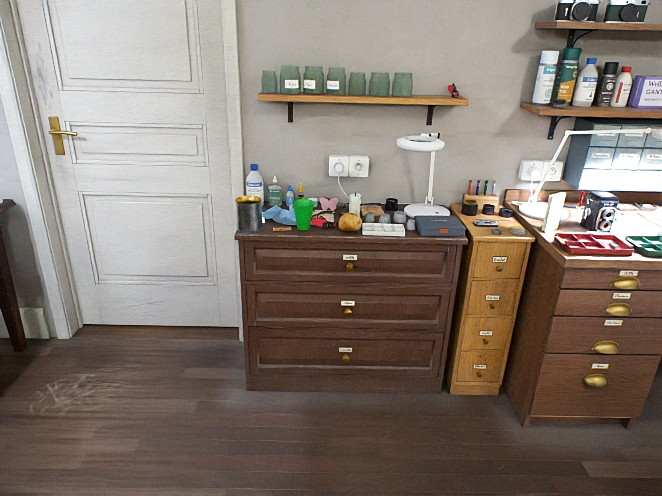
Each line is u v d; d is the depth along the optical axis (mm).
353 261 1896
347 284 1935
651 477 1782
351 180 2161
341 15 1895
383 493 1694
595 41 1933
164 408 2046
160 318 2576
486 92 2011
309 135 2081
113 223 2365
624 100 1942
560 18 1786
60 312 2415
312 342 2053
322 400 2111
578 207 2092
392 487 1718
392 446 1887
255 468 1778
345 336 2035
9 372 2233
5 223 2242
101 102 2130
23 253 2303
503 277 1922
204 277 2492
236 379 2223
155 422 1973
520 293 1950
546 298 1808
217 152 2219
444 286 1939
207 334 2542
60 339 2473
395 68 1973
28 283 2368
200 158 2244
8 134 2078
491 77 1987
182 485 1706
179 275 2479
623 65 1970
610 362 1833
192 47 2053
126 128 2188
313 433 1938
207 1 1971
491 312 1986
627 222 1959
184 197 2319
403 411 2061
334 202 2065
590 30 1767
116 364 2303
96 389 2142
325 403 2094
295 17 1897
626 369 1846
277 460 1813
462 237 1857
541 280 1851
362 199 2197
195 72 2093
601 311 1743
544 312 1821
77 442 1870
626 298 1720
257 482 1724
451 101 1903
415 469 1790
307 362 2095
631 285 1671
